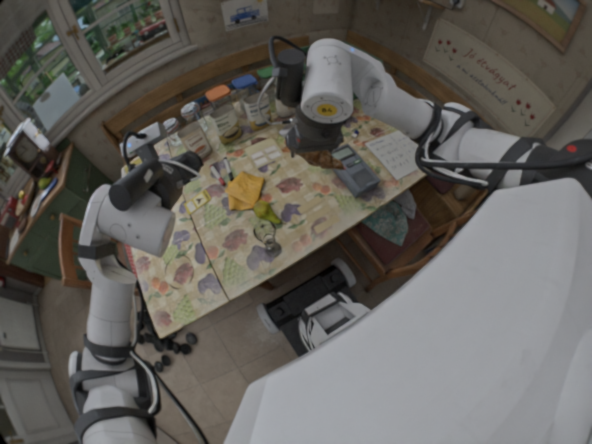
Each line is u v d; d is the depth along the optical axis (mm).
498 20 389
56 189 591
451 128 278
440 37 773
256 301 1277
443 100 1035
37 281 1023
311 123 308
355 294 1297
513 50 441
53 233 708
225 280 608
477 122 244
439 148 302
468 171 271
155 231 210
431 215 1245
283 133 845
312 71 221
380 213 952
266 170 769
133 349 195
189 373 1046
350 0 1014
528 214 61
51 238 709
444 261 75
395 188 743
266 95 752
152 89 944
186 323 547
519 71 488
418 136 302
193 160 362
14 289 679
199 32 820
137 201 212
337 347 64
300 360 66
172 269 615
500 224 70
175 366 1056
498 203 83
